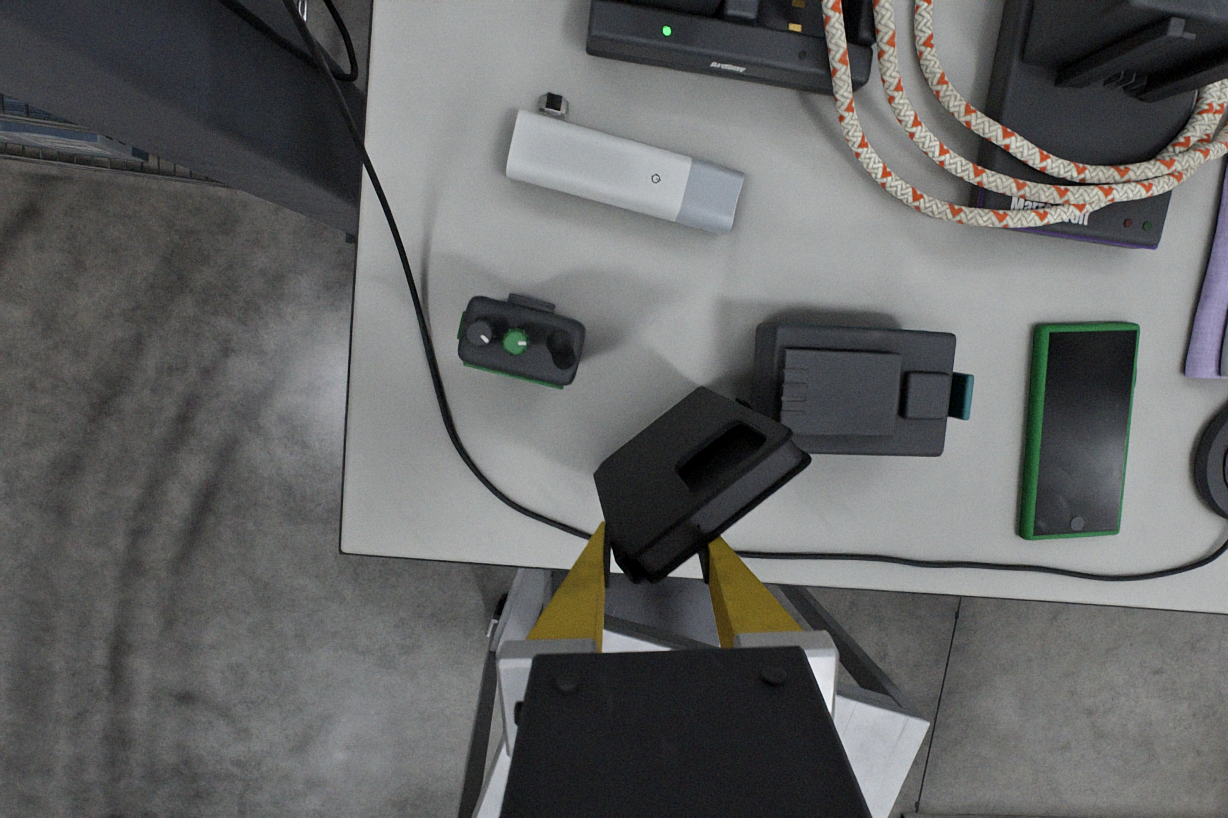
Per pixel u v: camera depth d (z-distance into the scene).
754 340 0.428
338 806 1.413
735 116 0.404
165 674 1.327
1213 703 1.614
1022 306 0.444
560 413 0.422
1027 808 1.605
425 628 1.370
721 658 0.171
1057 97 0.399
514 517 0.429
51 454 1.237
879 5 0.355
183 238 1.202
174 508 1.277
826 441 0.382
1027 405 0.456
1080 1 0.349
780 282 0.423
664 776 0.135
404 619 1.362
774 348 0.372
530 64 0.387
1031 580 0.478
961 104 0.396
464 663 1.391
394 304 0.400
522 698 0.188
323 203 0.800
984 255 0.435
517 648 0.191
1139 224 0.418
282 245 1.222
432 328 0.405
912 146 0.418
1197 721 1.617
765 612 0.211
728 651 0.173
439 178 0.392
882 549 0.461
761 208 0.415
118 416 1.239
